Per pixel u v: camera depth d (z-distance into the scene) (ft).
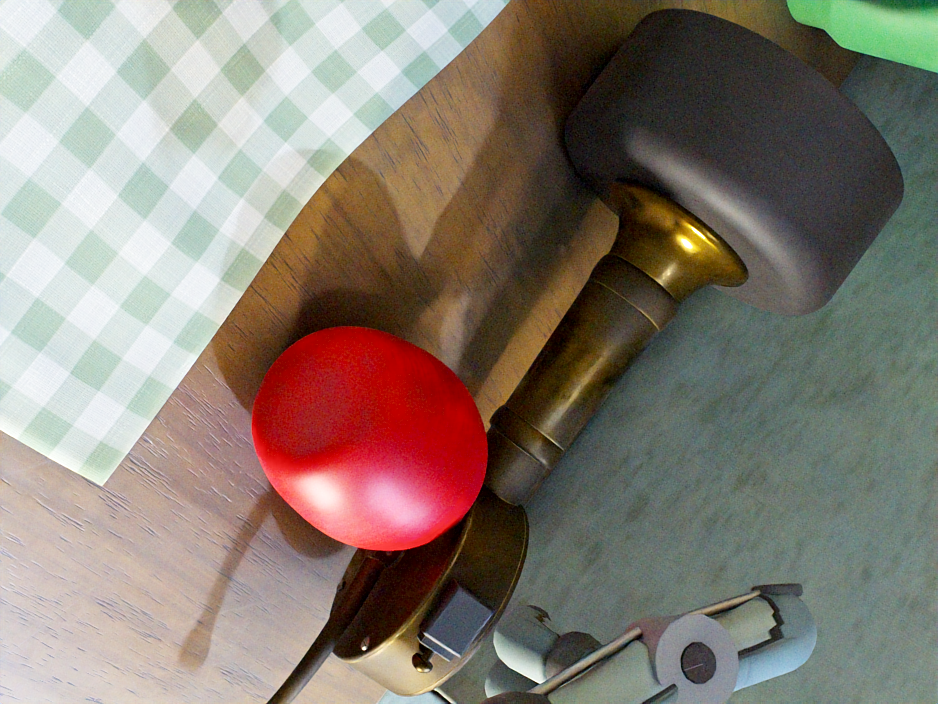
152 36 0.769
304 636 1.201
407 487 0.916
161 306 0.868
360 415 0.886
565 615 1.366
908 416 1.349
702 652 0.622
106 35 0.744
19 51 0.702
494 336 1.236
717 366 1.479
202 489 0.993
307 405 0.911
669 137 0.976
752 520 1.347
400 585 1.042
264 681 1.180
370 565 1.071
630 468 1.443
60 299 0.801
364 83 0.931
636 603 1.342
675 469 1.420
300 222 0.949
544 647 0.757
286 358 0.949
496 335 1.239
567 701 0.602
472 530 1.015
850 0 1.318
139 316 0.858
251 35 0.829
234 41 0.819
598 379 1.079
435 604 0.989
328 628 1.052
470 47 1.017
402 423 0.899
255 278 0.937
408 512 0.934
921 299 1.427
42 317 0.795
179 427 0.942
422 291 1.110
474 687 1.357
